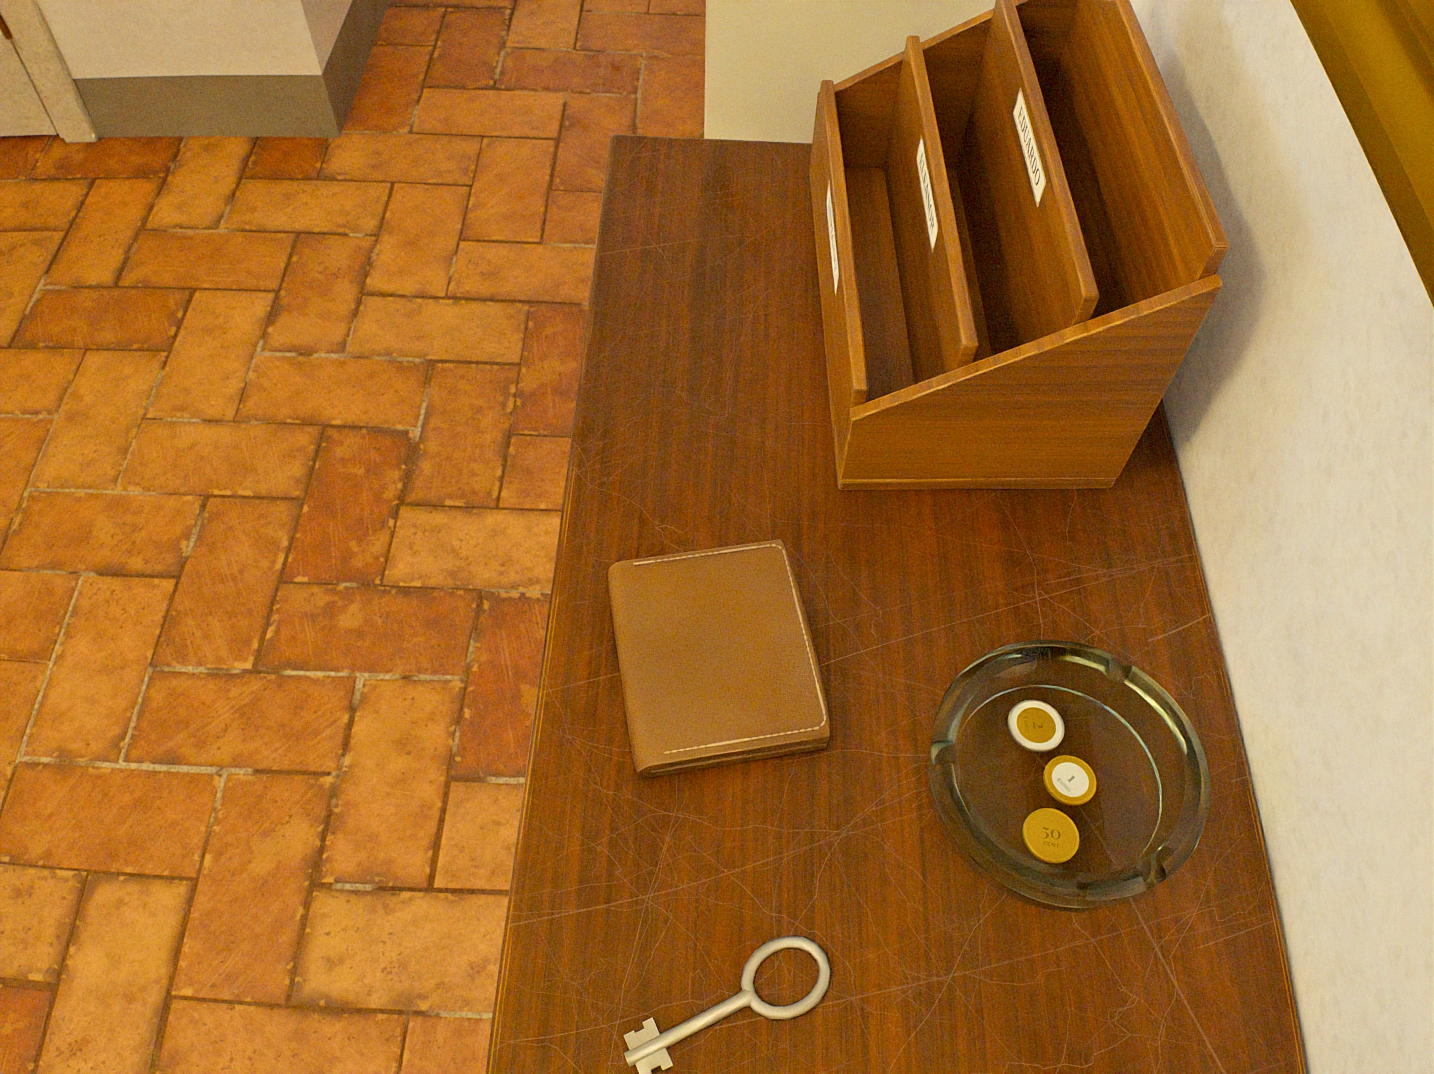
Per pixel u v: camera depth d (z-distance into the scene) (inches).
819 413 24.69
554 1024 17.76
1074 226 20.33
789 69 34.00
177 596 58.46
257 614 58.05
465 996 48.40
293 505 61.77
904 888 19.10
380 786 53.29
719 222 27.88
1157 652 21.73
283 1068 46.51
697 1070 17.47
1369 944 16.46
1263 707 20.33
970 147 27.05
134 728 54.43
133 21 70.40
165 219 73.71
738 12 32.47
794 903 18.90
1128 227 22.08
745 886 19.02
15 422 64.27
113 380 66.15
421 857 51.54
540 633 57.98
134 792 52.70
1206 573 22.95
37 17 69.24
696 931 18.60
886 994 18.17
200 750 53.96
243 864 51.11
